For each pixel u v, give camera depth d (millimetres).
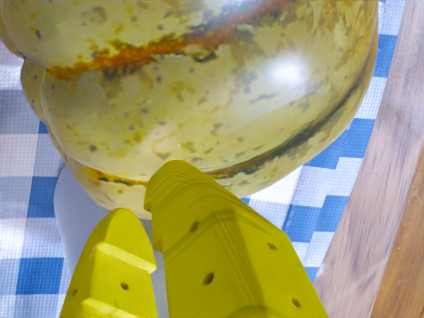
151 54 131
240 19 132
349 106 162
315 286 292
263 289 88
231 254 92
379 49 250
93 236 124
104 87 133
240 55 133
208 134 138
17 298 252
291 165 161
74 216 210
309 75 141
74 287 119
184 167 115
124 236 125
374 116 262
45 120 183
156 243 106
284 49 136
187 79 133
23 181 233
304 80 140
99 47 130
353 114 167
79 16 127
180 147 139
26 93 185
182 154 140
